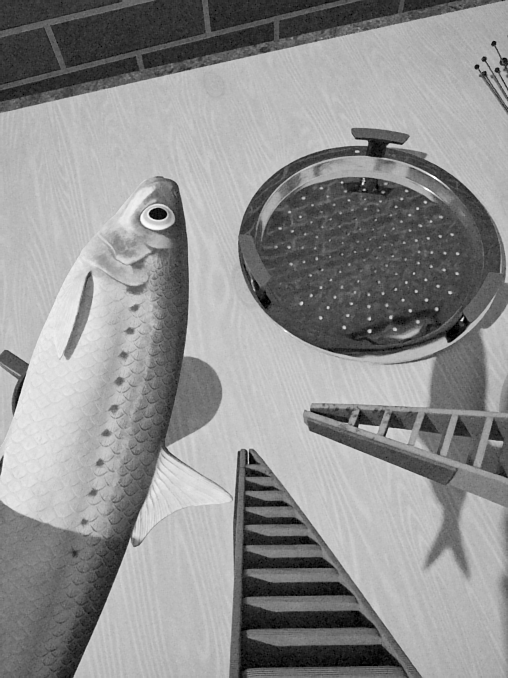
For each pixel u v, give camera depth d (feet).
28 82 2.574
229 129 2.195
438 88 2.280
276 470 1.581
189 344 1.768
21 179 2.097
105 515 0.518
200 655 1.375
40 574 0.493
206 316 1.813
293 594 0.370
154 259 0.604
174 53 2.709
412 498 1.538
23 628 0.481
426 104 2.239
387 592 1.432
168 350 0.584
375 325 1.778
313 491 1.552
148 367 0.566
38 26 2.368
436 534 1.494
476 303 1.645
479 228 1.883
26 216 2.016
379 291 1.830
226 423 1.647
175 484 0.549
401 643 1.379
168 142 2.169
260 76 2.333
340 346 1.691
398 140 1.949
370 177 2.062
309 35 2.452
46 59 2.508
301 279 1.860
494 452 1.592
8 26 2.324
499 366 1.713
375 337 1.761
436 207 1.992
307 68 2.350
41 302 1.849
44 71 2.555
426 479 1.561
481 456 0.474
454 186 1.968
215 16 2.615
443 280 1.849
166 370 0.578
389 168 2.057
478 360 1.724
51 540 0.501
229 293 1.851
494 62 2.348
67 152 2.156
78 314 0.569
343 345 1.693
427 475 0.519
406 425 0.543
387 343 1.752
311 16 2.796
